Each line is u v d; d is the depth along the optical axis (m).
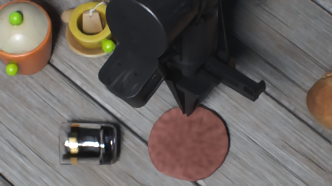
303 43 0.915
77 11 0.893
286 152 0.863
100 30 0.900
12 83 0.899
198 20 0.695
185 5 0.640
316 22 0.926
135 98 0.682
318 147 0.865
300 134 0.871
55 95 0.893
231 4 0.936
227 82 0.737
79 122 0.880
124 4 0.627
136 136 0.875
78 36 0.881
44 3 0.939
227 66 0.736
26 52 0.838
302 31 0.921
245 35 0.920
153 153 0.852
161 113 0.883
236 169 0.856
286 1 0.937
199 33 0.707
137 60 0.690
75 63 0.908
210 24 0.708
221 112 0.882
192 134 0.860
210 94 0.891
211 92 0.892
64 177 0.855
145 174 0.856
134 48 0.658
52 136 0.874
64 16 0.912
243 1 0.937
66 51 0.914
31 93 0.894
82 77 0.901
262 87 0.723
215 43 0.737
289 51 0.911
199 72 0.741
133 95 0.678
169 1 0.629
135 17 0.631
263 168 0.856
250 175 0.853
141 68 0.686
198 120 0.866
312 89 0.854
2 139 0.873
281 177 0.852
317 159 0.860
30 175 0.856
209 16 0.706
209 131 0.860
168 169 0.845
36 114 0.884
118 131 0.875
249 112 0.882
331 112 0.822
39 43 0.841
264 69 0.902
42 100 0.891
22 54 0.837
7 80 0.901
